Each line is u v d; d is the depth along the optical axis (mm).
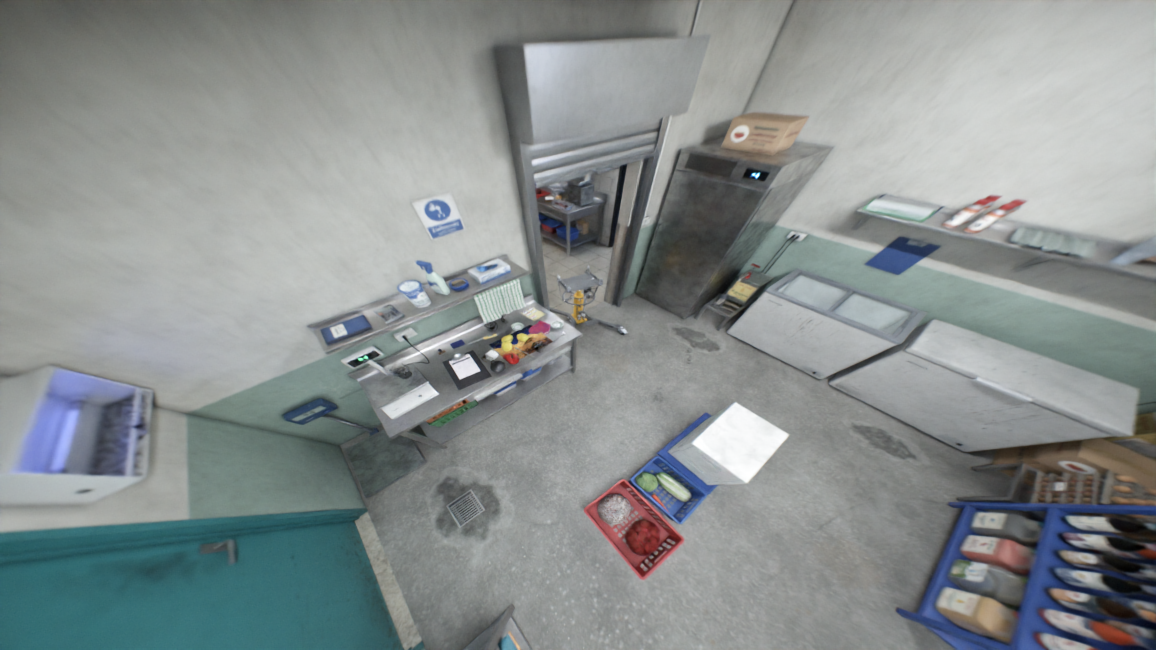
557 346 2082
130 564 956
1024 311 1891
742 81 2004
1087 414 1597
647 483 2003
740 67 1898
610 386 2710
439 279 1567
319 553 1577
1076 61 1305
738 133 1934
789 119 1797
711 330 3173
